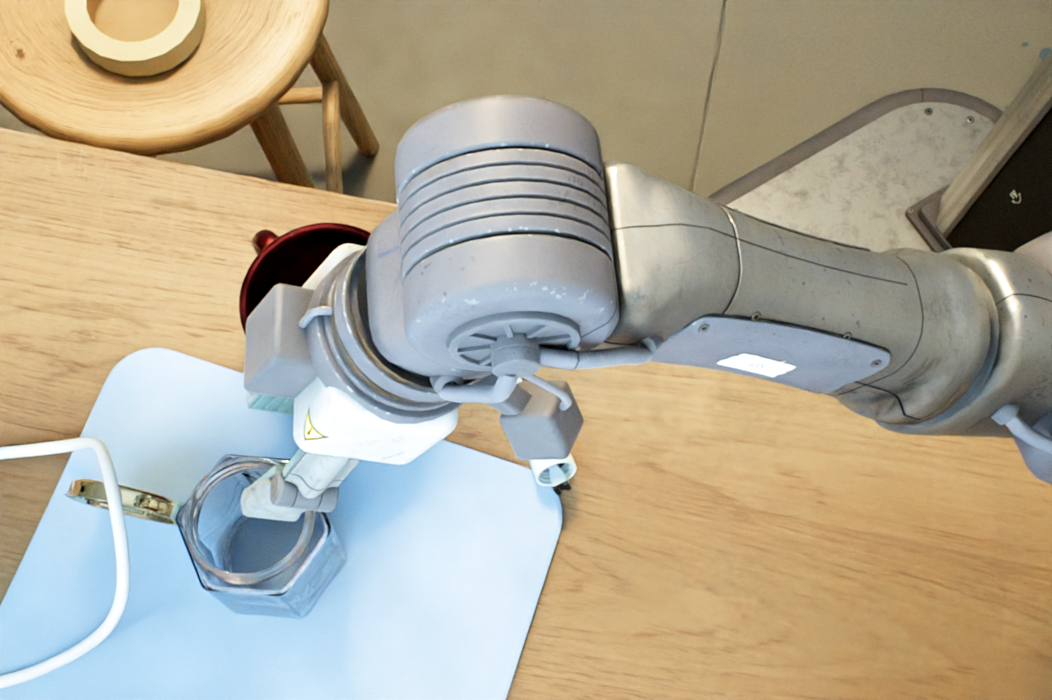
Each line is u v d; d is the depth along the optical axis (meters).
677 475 0.793
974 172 1.396
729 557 0.779
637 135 1.857
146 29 1.203
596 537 0.783
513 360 0.433
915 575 0.776
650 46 1.898
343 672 0.757
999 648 0.765
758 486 0.791
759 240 0.488
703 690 0.757
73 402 0.807
